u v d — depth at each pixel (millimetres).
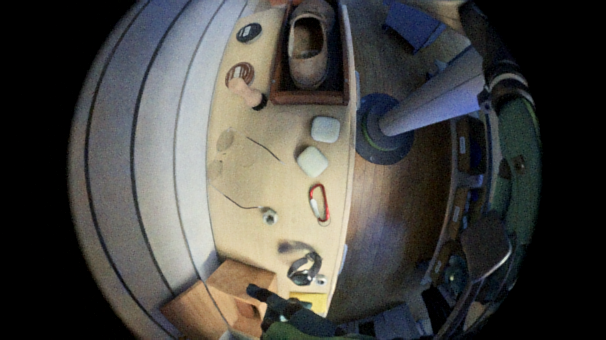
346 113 262
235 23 285
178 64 167
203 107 278
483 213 585
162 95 158
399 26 687
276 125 283
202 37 195
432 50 788
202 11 141
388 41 878
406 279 1032
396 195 1006
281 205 296
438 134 900
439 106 298
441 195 933
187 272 213
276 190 294
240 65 257
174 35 118
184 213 242
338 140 269
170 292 146
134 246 100
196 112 259
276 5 308
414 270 1014
